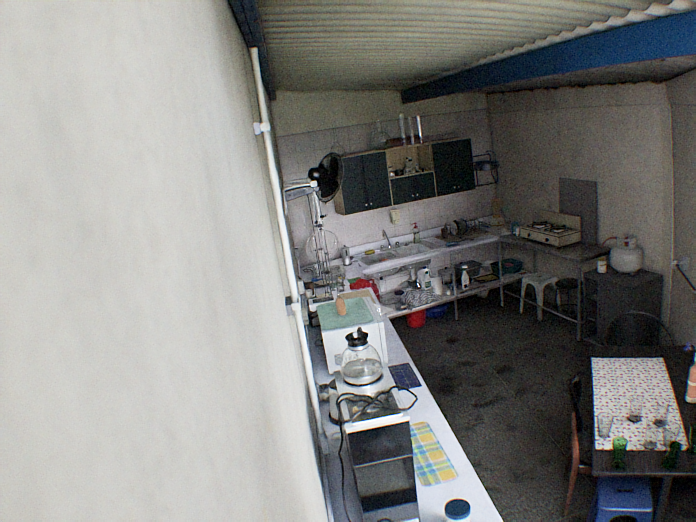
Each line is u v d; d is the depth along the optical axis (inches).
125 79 11.59
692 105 115.76
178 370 12.55
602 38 76.15
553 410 149.62
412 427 96.71
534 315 221.39
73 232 7.71
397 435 65.12
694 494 100.59
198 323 15.86
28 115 6.47
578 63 85.29
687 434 86.01
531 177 224.07
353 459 65.10
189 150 18.94
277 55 111.76
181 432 11.62
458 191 230.67
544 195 218.28
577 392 109.81
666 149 150.32
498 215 245.04
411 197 222.72
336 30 84.40
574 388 107.76
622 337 142.93
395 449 65.63
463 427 149.96
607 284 167.80
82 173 8.39
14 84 6.07
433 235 244.15
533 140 216.54
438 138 234.43
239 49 56.56
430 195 225.89
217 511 13.05
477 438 143.33
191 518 10.66
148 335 10.73
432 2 65.63
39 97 6.86
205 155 22.60
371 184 214.85
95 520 6.27
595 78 155.41
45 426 5.67
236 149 37.23
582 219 196.96
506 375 175.70
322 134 215.93
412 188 222.05
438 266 249.46
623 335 142.83
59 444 5.91
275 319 47.64
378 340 122.53
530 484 119.81
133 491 7.93
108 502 6.86
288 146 211.75
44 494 5.18
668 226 156.66
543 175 215.80
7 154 5.80
